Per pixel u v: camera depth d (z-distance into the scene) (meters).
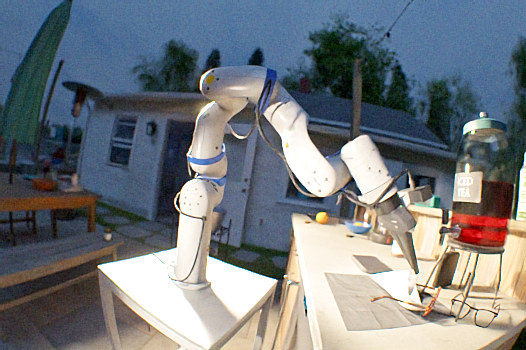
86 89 2.478
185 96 3.591
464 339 0.173
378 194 0.373
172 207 5.498
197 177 0.657
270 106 0.502
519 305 0.159
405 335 0.250
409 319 0.300
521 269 0.223
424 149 3.076
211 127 0.567
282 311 0.715
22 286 0.676
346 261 0.702
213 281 0.599
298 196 3.841
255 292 0.575
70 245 1.062
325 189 0.399
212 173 0.617
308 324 0.435
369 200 0.393
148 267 0.574
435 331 0.235
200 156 0.559
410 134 6.278
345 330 0.295
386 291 0.448
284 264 2.898
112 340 0.432
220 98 0.519
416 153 3.406
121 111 4.078
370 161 0.381
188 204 0.540
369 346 0.240
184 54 16.379
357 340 0.261
